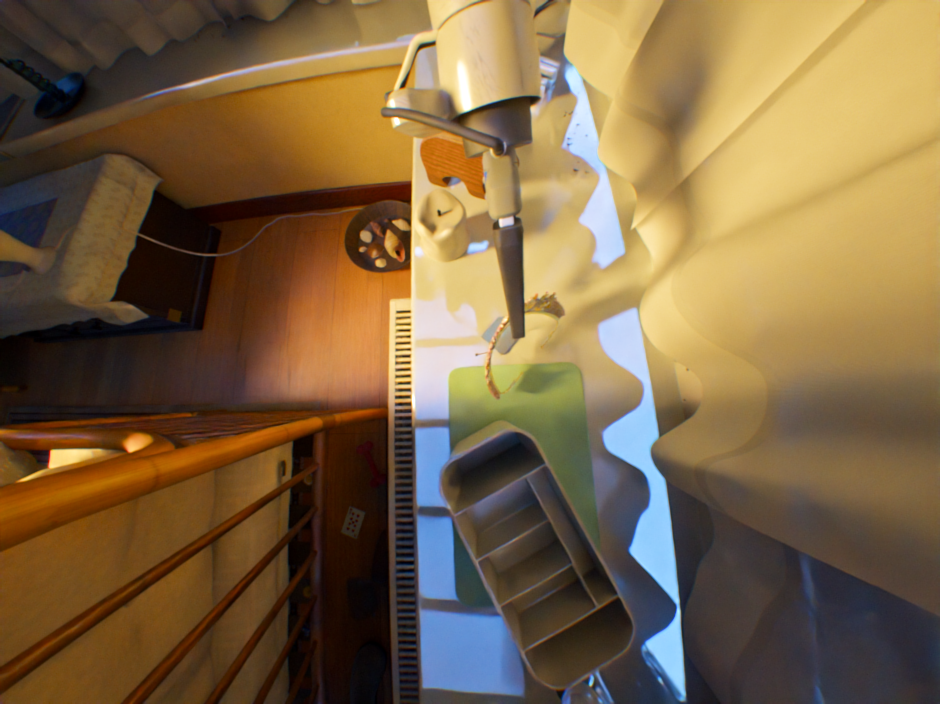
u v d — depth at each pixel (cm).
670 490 30.3
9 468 26.5
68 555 15.8
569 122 42.3
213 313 93.9
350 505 78.5
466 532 22.2
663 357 33.6
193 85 50.8
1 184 66.1
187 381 88.9
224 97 57.5
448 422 33.2
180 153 70.5
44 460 84.4
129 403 88.2
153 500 27.2
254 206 95.1
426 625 28.5
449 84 16.0
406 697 35.0
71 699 15.1
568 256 37.1
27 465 30.4
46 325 65.1
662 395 32.7
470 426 32.8
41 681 14.2
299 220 100.4
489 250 37.8
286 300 93.5
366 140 74.1
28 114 54.4
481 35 13.6
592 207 38.6
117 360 92.1
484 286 36.7
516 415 32.8
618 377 33.4
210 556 35.4
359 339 89.2
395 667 35.7
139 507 25.6
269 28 52.7
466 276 37.1
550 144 41.4
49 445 30.8
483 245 38.0
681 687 25.7
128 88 52.1
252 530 40.4
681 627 27.1
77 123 52.3
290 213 101.4
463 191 40.1
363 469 80.5
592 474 31.0
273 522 44.2
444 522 30.8
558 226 38.2
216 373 89.0
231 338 91.5
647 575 28.5
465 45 14.1
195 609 30.1
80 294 55.1
